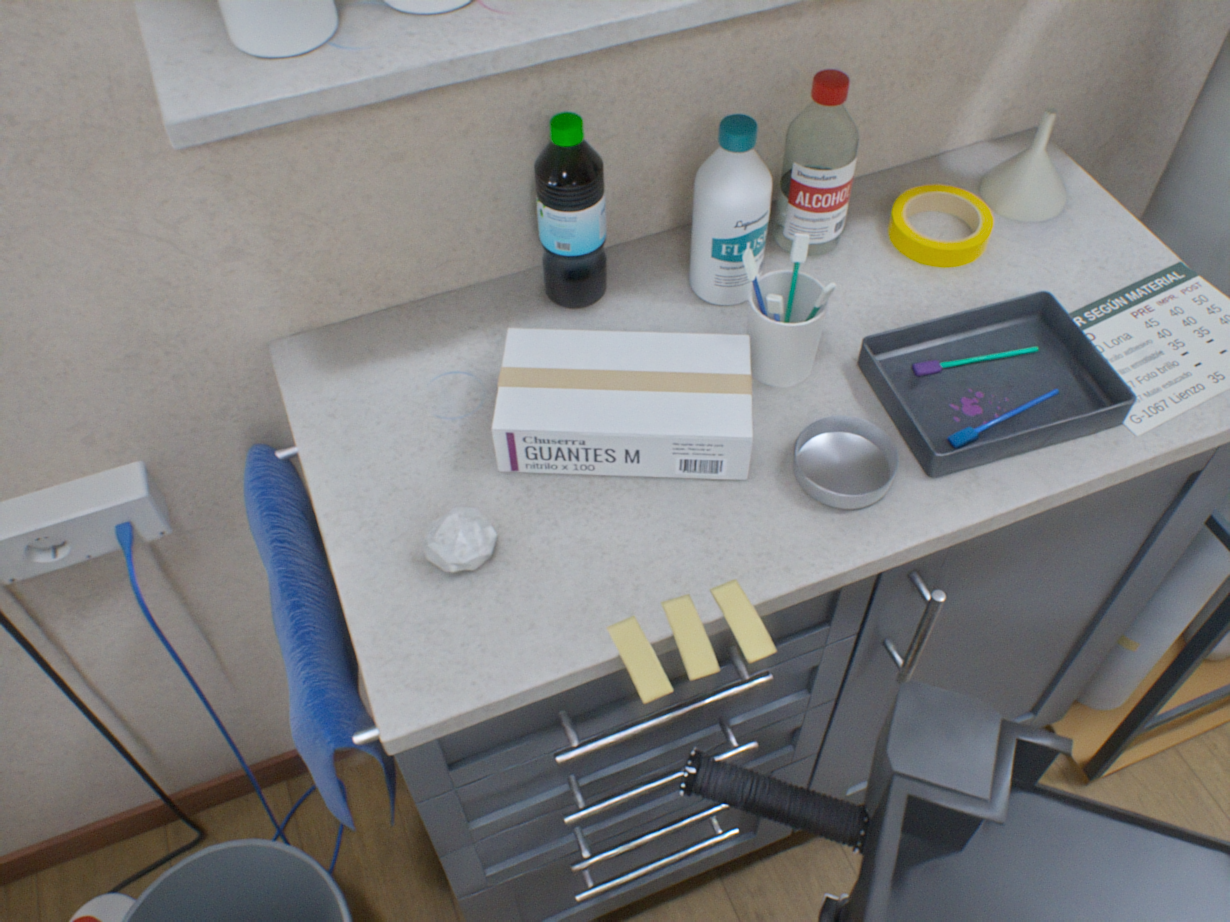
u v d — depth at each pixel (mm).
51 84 809
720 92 1054
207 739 1567
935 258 1112
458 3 738
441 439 987
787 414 1001
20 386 997
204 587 1311
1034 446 963
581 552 911
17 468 1066
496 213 1059
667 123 1058
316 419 1004
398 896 1612
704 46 1008
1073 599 1252
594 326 1073
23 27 773
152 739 1512
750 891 1611
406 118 944
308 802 1701
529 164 1031
